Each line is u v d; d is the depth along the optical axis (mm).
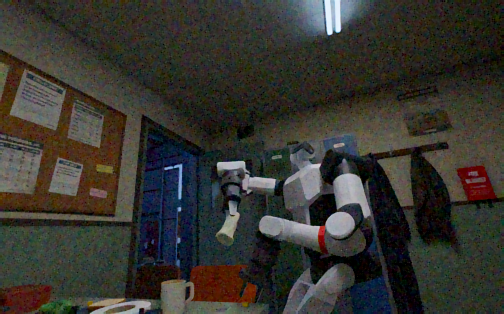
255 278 763
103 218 1565
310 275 953
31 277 1167
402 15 1676
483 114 2092
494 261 1813
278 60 2029
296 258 1942
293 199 971
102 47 1758
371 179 2181
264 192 1211
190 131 2759
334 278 816
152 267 1461
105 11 1493
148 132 2222
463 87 2207
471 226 1917
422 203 1959
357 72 2255
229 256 2363
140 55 1862
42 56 1387
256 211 2402
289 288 1899
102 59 1773
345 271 836
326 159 830
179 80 2190
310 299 785
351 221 588
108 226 1588
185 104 2587
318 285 802
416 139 2238
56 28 1493
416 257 1996
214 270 1227
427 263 1958
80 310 808
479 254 1854
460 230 1936
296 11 1586
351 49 1959
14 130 1194
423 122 2252
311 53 1974
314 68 2160
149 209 10756
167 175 11093
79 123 1510
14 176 1162
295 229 715
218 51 1881
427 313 1876
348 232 576
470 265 1857
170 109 2467
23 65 1280
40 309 511
